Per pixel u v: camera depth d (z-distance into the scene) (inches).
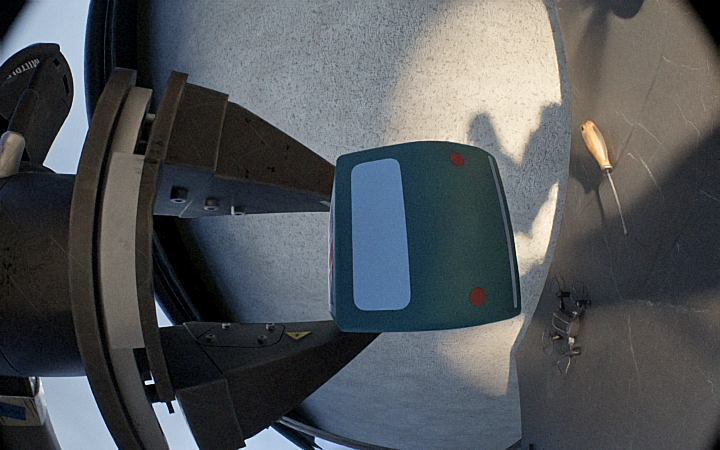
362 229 2.08
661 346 3.10
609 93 5.68
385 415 51.46
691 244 2.17
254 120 2.43
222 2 14.97
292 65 18.45
